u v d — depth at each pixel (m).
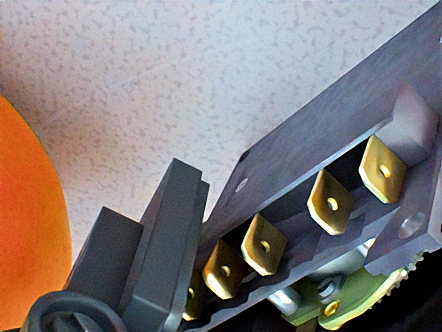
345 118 0.138
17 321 0.147
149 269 0.098
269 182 0.120
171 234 0.107
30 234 0.151
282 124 0.170
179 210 0.113
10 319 0.145
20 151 0.157
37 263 0.152
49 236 0.158
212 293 0.129
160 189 0.123
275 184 0.117
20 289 0.147
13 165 0.152
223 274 0.127
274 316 0.134
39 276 0.153
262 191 0.119
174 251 0.104
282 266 0.116
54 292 0.090
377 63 0.146
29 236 0.150
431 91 0.115
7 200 0.147
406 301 0.125
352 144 0.103
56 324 0.087
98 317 0.092
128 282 0.103
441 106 0.108
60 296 0.090
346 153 0.104
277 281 0.113
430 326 0.115
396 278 0.111
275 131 0.170
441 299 0.117
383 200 0.096
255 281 0.117
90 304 0.092
